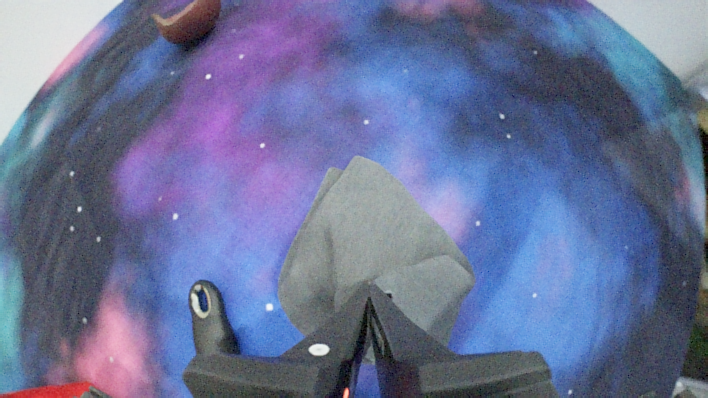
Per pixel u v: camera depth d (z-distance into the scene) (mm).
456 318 162
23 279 187
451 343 169
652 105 231
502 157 211
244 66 250
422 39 253
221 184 212
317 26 264
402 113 225
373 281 117
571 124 220
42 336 167
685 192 187
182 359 169
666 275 160
